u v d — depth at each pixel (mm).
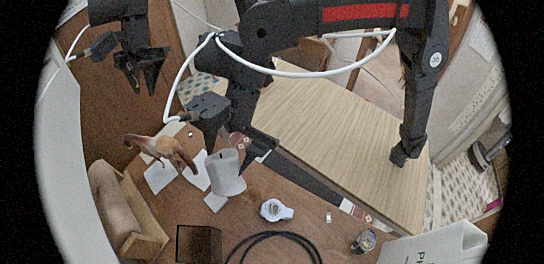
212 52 197
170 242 299
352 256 291
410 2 106
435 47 122
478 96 640
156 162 427
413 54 160
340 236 322
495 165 1072
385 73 2484
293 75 119
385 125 489
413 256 175
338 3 133
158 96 472
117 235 177
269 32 162
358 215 1103
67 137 62
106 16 125
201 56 197
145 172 405
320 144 440
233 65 209
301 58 1684
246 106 240
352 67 112
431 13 98
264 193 391
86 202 50
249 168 431
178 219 337
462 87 745
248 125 260
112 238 169
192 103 178
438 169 1281
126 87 349
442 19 92
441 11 86
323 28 160
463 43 559
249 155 253
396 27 131
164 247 284
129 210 245
